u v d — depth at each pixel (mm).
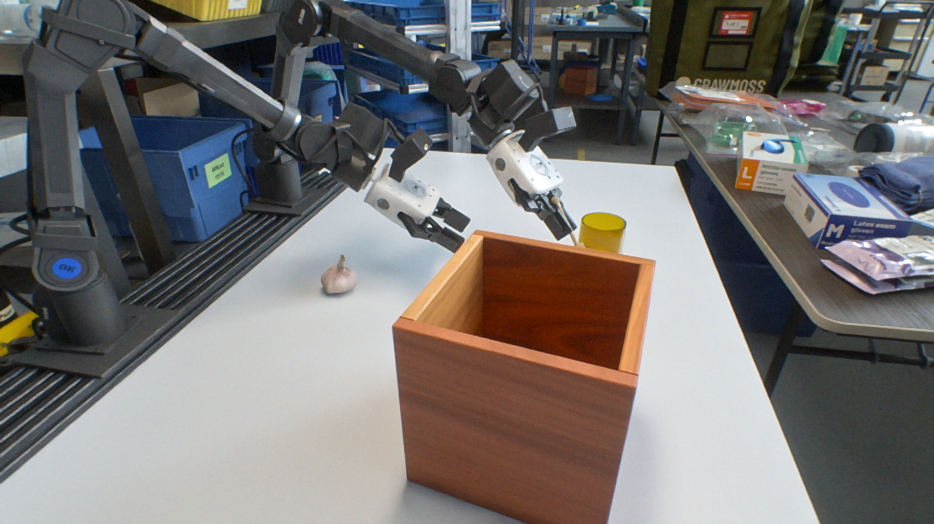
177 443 563
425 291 467
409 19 1639
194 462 541
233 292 832
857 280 804
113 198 1610
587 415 385
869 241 830
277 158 1012
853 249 815
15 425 548
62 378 615
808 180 1026
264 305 799
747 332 1897
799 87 2169
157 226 1423
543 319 588
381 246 971
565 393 383
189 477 525
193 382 648
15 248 1673
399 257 933
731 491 508
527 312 592
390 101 2325
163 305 759
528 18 6705
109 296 649
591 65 4541
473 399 425
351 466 536
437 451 477
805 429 1492
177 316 717
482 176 1307
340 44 2890
